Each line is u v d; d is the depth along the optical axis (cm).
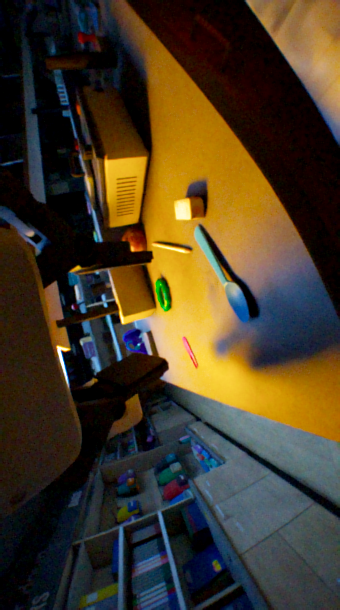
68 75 99.5
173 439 331.5
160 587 98.6
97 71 43.7
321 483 109.8
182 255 36.9
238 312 24.0
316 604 58.2
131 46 28.9
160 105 26.9
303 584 66.4
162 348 75.2
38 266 7.0
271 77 27.7
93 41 48.9
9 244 5.6
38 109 93.2
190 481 171.2
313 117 25.5
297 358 17.1
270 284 18.5
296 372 17.6
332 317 13.0
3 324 5.4
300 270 14.8
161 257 48.8
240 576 83.3
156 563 115.6
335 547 75.1
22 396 5.7
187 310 41.9
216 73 24.1
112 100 38.4
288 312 17.1
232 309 24.9
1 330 5.4
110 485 268.3
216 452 210.0
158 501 209.2
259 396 24.3
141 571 112.0
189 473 248.7
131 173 38.3
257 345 22.8
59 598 101.0
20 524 194.5
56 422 6.7
